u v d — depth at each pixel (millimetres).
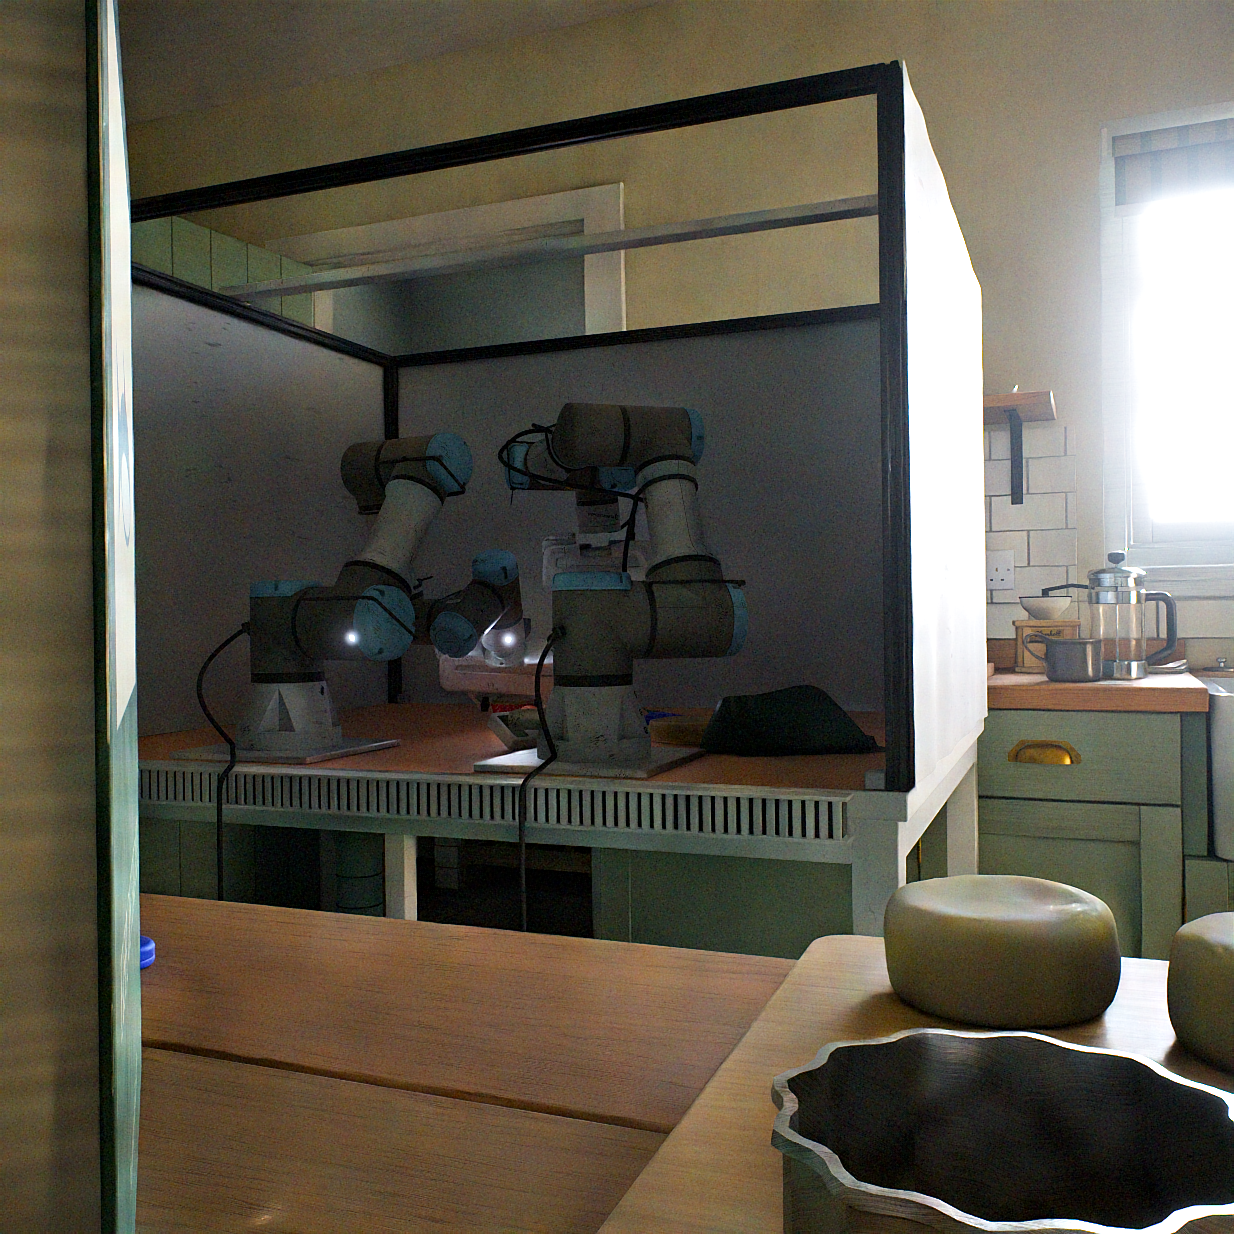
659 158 2841
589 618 1280
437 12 2859
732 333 2061
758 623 2048
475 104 3034
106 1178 159
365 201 3165
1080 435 2480
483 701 1768
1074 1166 180
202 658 1820
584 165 2917
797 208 1517
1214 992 260
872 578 1976
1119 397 2598
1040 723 1950
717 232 1575
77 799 161
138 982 305
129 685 252
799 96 1121
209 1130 289
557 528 2187
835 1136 181
